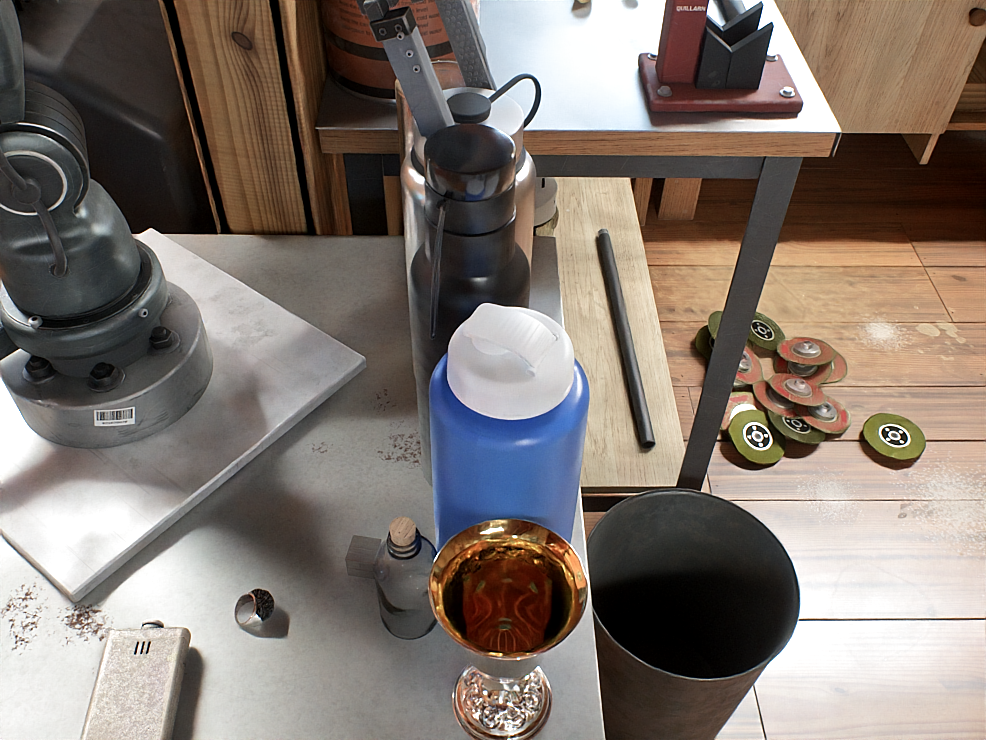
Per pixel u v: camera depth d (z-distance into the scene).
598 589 1.283
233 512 0.642
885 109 1.976
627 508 1.202
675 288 2.012
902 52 1.881
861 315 1.960
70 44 0.888
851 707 1.354
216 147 0.816
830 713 1.347
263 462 0.673
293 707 0.545
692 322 1.936
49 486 0.639
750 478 1.649
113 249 0.600
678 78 0.881
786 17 1.823
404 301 0.800
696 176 0.921
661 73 0.881
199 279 0.797
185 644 0.553
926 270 2.071
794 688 1.373
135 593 0.596
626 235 1.725
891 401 1.787
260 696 0.549
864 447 1.704
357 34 0.835
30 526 0.616
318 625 0.583
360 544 0.602
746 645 1.264
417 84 0.507
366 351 0.756
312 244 0.854
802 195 2.268
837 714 1.346
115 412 0.641
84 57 0.890
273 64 0.759
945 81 1.930
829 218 2.203
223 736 0.532
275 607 0.591
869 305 1.983
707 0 0.826
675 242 2.127
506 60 0.944
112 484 0.641
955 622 1.455
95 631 0.577
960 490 1.638
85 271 0.591
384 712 0.544
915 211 2.229
